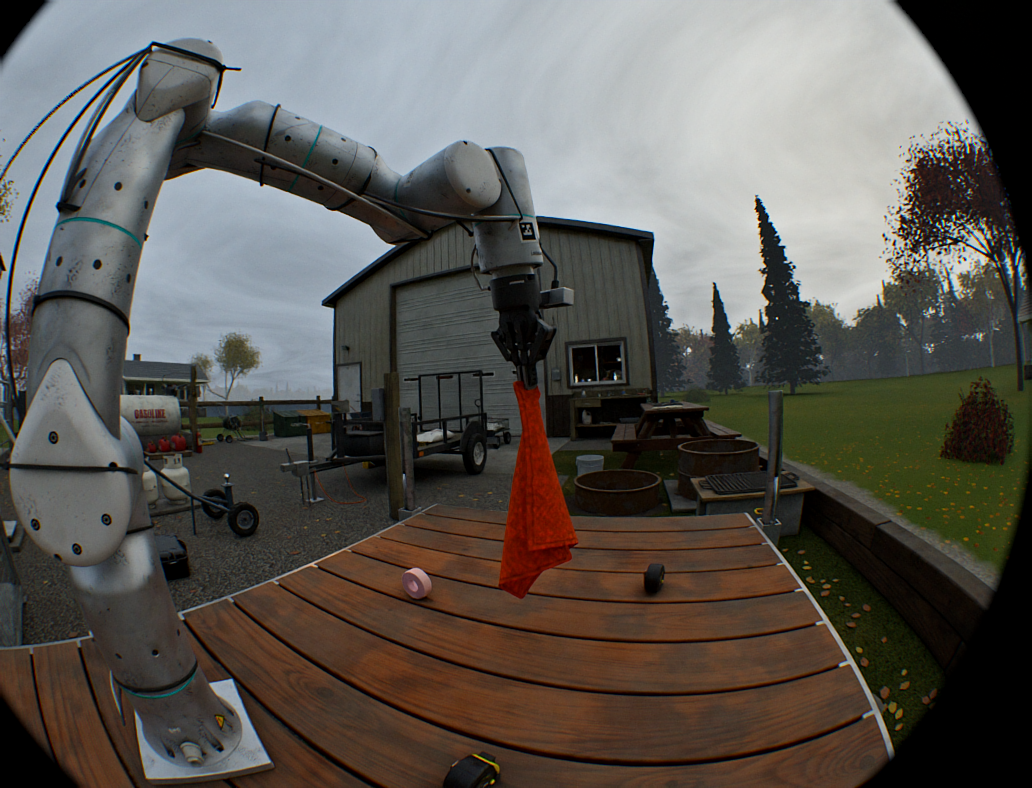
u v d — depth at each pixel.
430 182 0.397
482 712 0.332
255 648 0.413
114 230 0.157
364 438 3.440
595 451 5.392
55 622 0.399
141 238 0.196
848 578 0.749
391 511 2.667
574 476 3.854
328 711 0.308
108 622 0.136
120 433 0.188
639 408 6.783
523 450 0.528
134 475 0.192
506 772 0.219
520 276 0.480
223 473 3.948
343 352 10.502
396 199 0.449
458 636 0.528
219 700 0.227
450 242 8.931
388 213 0.403
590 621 0.536
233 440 7.720
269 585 0.649
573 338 7.466
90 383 0.149
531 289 0.488
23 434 0.090
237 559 1.654
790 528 1.392
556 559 0.474
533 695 0.360
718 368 26.233
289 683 0.349
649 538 0.871
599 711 0.303
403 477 1.293
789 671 0.227
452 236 8.917
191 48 0.153
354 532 2.336
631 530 0.953
